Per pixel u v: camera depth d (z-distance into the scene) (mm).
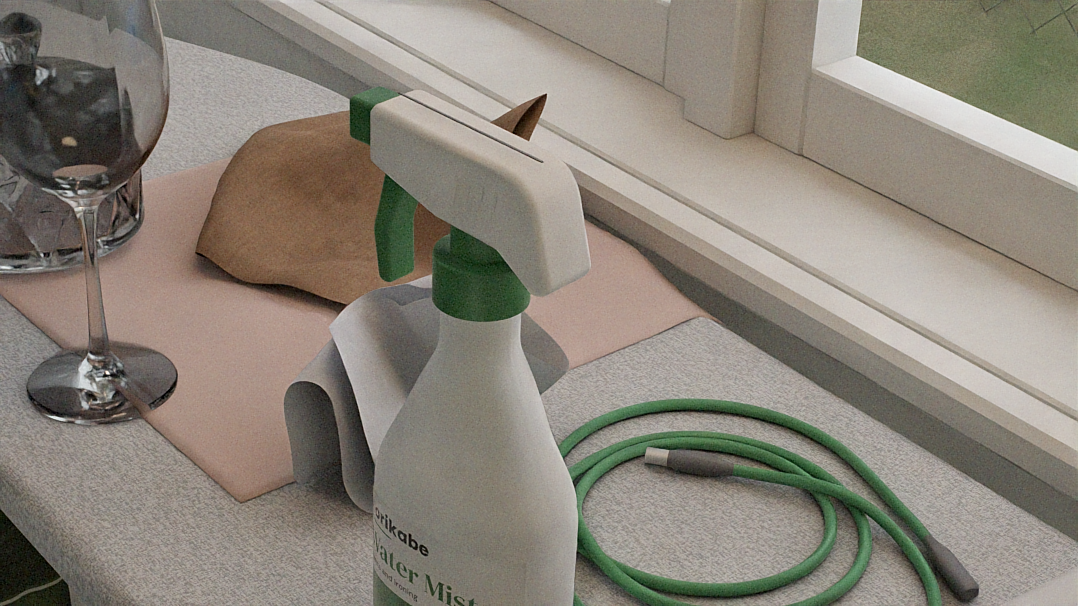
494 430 659
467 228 633
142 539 800
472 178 623
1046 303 966
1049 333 940
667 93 1185
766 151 1115
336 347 829
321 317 967
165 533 805
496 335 651
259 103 1198
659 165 1094
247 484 836
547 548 672
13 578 1684
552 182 616
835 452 876
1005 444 876
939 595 781
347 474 823
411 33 1259
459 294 641
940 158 1024
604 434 884
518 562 669
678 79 1176
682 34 1161
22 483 835
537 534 667
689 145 1119
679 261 1028
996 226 1006
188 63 1249
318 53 1271
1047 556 815
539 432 668
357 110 656
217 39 1416
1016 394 889
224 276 1000
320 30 1265
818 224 1035
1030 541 824
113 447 859
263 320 962
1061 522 884
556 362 860
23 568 1690
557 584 685
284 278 983
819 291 970
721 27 1101
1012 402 883
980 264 1001
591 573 792
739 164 1098
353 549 800
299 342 944
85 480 836
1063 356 921
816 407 912
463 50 1236
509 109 1156
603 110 1159
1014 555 815
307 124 1112
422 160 636
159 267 1006
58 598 1725
